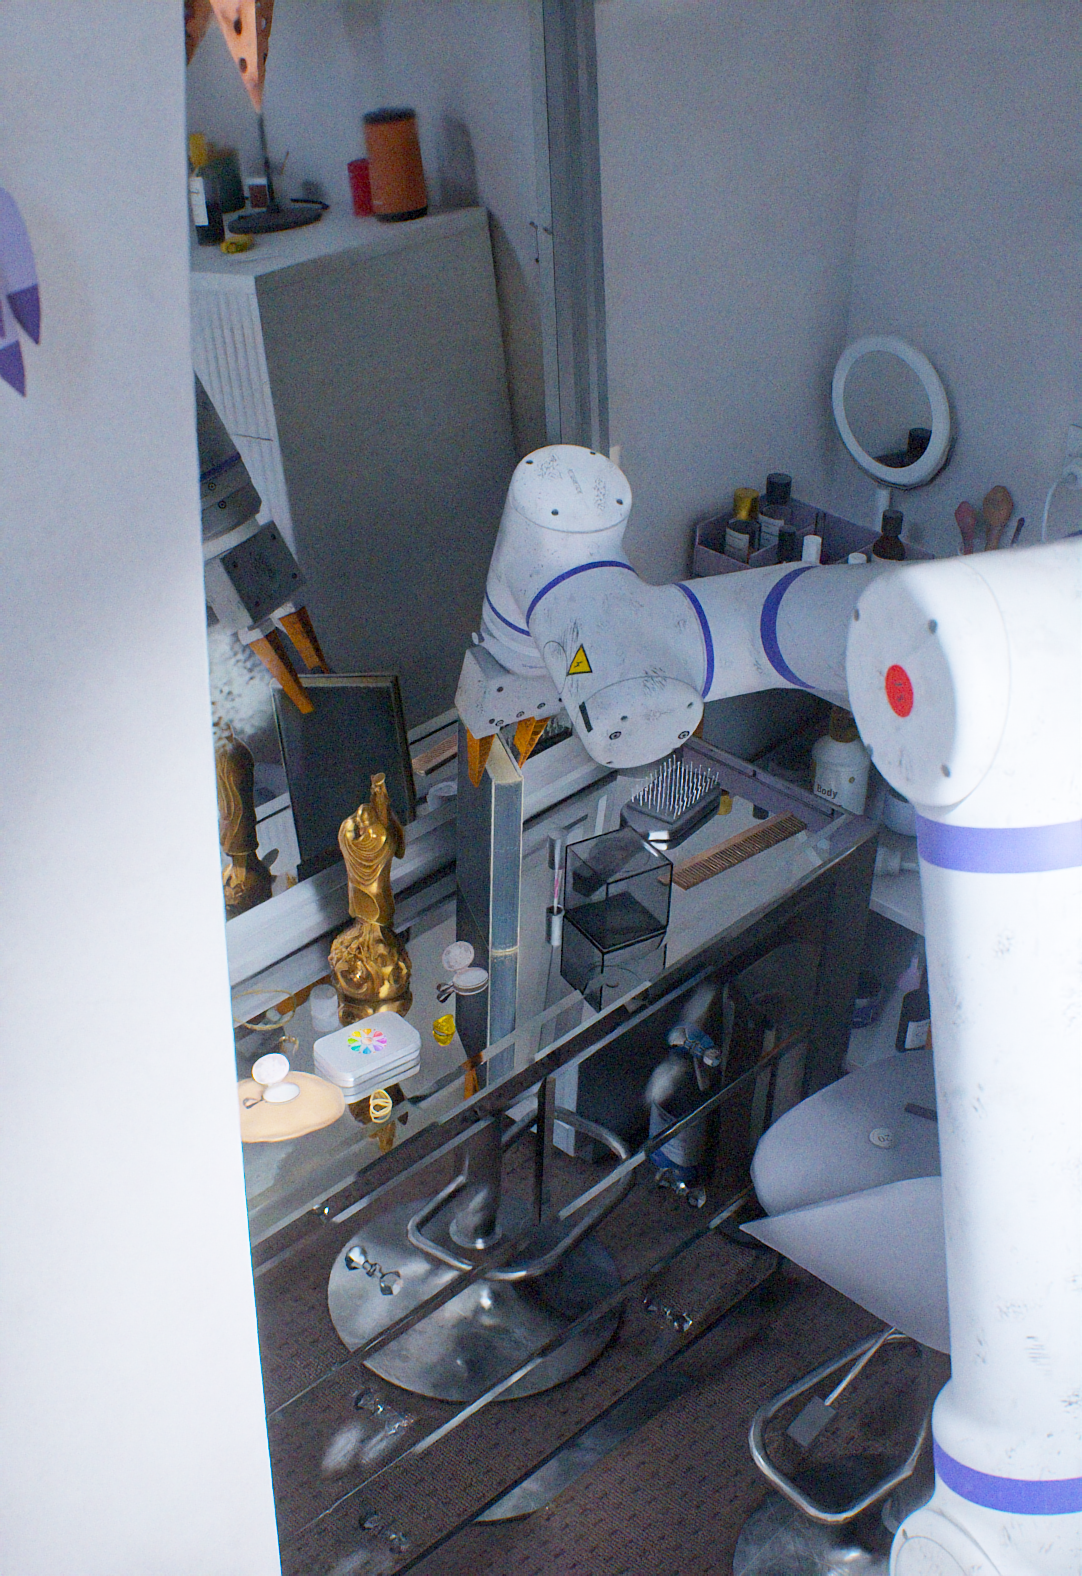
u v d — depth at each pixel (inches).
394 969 78.71
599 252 81.59
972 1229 48.07
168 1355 53.19
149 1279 51.38
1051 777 44.54
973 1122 47.30
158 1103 49.06
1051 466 97.70
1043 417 96.91
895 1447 101.11
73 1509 52.72
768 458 102.22
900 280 99.50
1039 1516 48.12
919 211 97.07
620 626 65.76
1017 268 94.57
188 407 41.38
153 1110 49.02
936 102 93.82
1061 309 93.80
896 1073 86.32
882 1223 71.17
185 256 39.71
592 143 79.31
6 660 40.48
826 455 106.01
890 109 95.76
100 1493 53.33
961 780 44.34
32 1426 50.15
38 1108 46.05
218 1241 52.87
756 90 90.12
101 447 40.13
